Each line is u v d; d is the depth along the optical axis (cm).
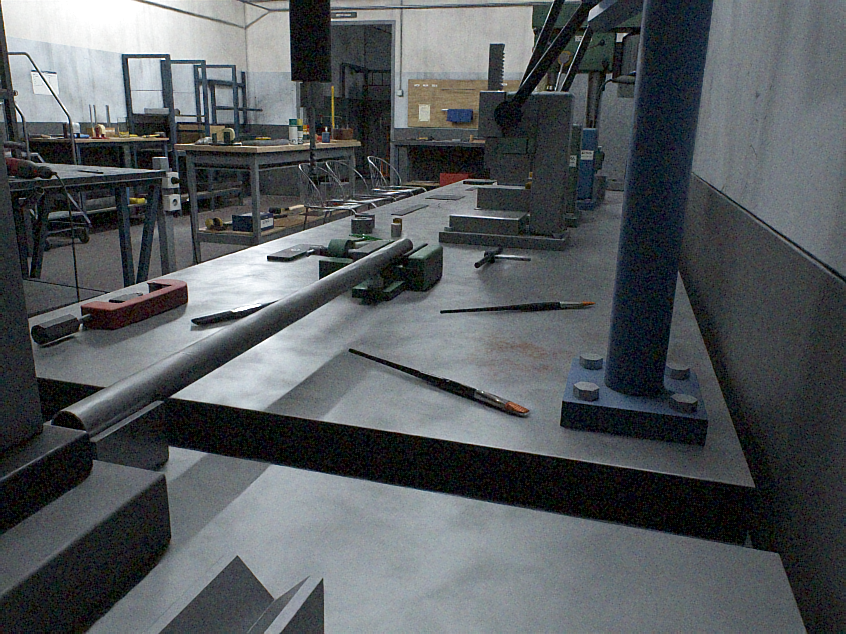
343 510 38.4
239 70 936.1
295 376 58.3
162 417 42.7
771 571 34.0
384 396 54.5
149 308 74.1
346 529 36.7
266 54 940.9
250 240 502.7
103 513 30.5
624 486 44.5
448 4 850.4
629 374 50.4
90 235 625.5
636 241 48.0
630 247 48.4
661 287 48.4
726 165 78.2
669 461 45.0
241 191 864.3
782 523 41.0
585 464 44.9
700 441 47.3
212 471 42.3
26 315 31.8
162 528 34.3
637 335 49.5
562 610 30.9
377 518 37.7
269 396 54.0
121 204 337.3
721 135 85.0
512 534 36.6
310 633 26.0
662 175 46.2
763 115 59.7
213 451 53.3
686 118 45.2
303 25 64.0
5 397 31.1
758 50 65.4
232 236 506.2
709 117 99.6
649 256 47.8
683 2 43.2
